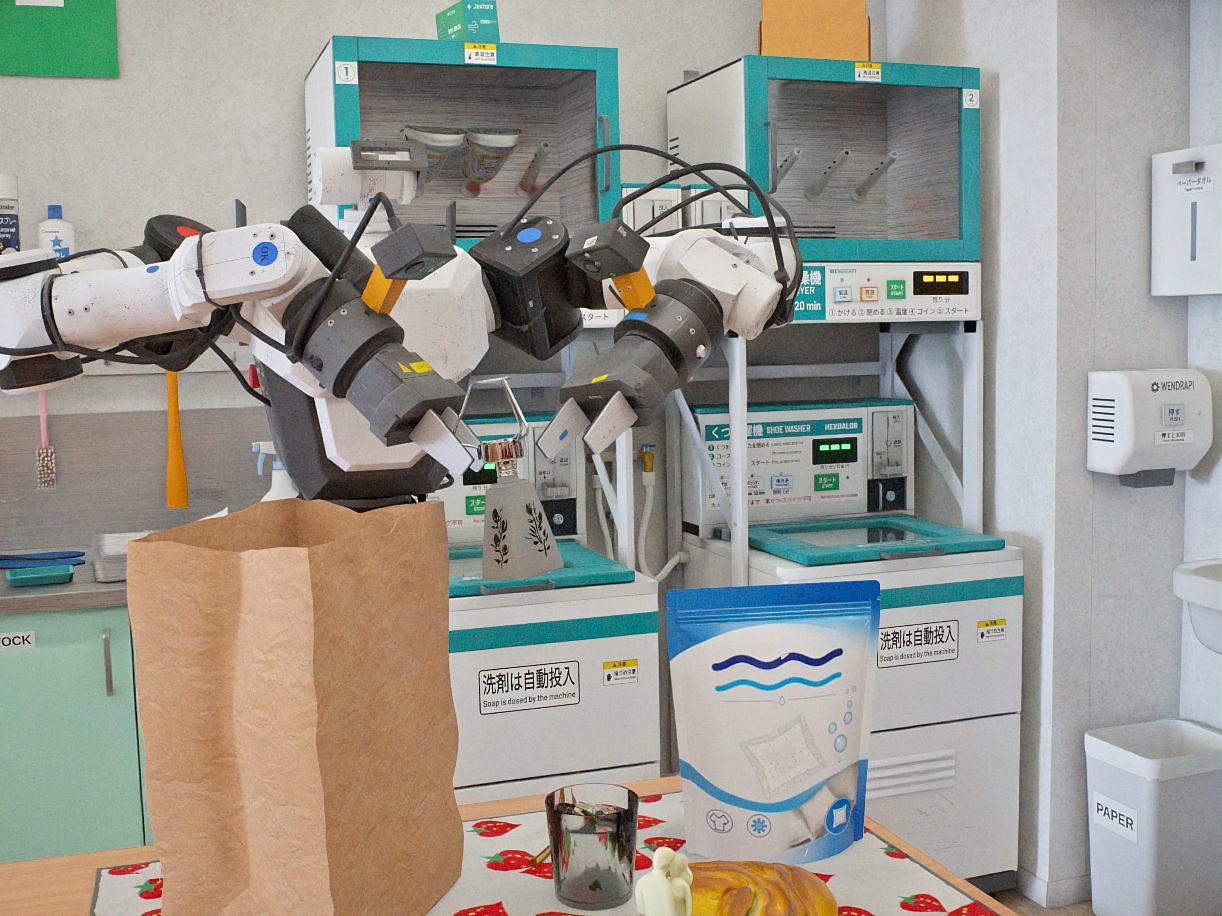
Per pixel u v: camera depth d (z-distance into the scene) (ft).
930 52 10.478
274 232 3.955
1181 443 9.060
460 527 9.526
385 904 3.600
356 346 3.904
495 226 9.741
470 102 9.614
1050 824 9.544
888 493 10.640
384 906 3.595
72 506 9.305
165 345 5.056
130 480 9.418
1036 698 9.622
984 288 9.979
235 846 3.405
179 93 9.321
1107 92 9.196
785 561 9.100
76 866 4.244
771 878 3.695
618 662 8.459
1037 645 9.584
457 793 8.187
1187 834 8.962
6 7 8.887
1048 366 9.314
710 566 10.003
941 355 10.569
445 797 3.985
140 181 9.286
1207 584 7.762
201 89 9.366
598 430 4.011
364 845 3.451
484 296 5.373
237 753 3.379
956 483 10.206
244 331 5.102
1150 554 9.636
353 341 3.908
